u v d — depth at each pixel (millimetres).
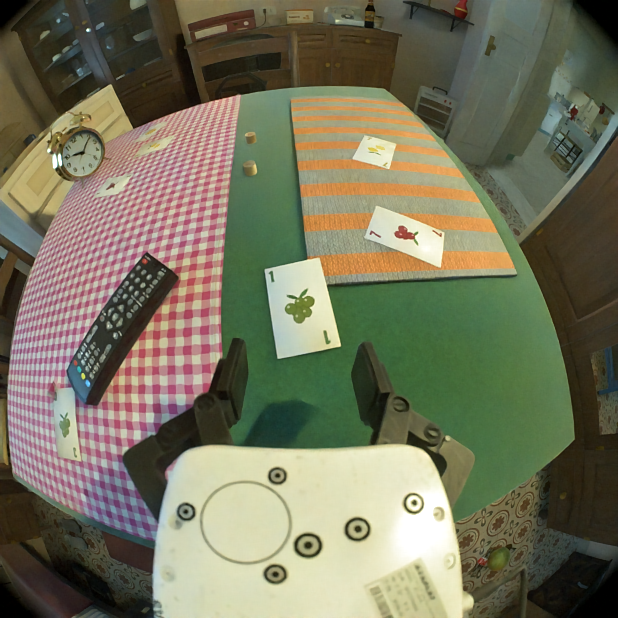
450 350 177
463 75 1130
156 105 1076
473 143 1262
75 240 253
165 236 235
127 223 251
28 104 548
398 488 58
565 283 569
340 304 197
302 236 226
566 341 573
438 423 155
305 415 164
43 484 116
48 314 205
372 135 298
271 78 571
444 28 791
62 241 257
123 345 171
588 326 457
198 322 194
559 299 606
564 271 564
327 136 296
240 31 785
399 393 167
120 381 174
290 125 322
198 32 680
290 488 59
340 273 204
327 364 179
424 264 205
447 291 198
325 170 261
